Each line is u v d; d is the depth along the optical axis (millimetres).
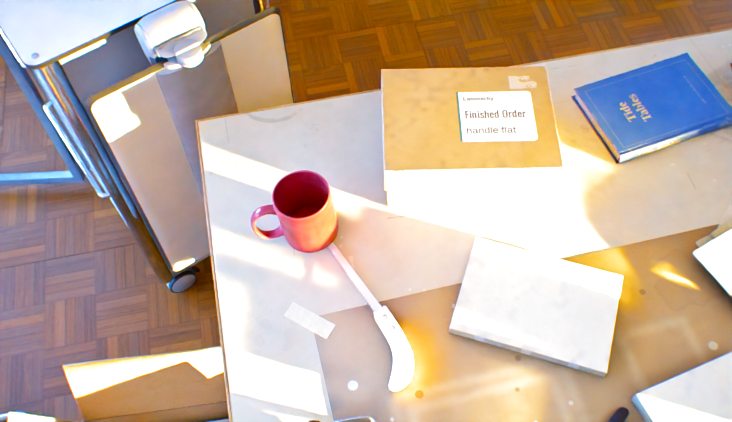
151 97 1231
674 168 1179
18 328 1883
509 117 1112
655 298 1064
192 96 1261
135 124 1253
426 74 1158
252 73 1334
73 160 1995
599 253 1103
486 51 2331
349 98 1265
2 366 1832
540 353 1008
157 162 1353
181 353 1416
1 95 2277
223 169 1195
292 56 2336
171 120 1297
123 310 1902
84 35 1194
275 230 1115
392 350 1014
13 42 1189
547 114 1113
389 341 1021
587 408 986
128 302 1914
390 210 1149
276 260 1109
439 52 2333
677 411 958
